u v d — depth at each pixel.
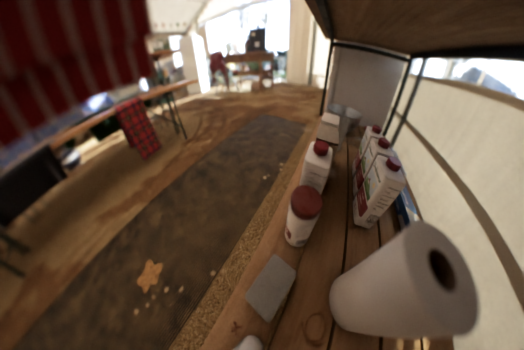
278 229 0.346
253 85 2.720
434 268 0.080
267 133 1.206
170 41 4.091
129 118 0.634
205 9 3.602
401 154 0.761
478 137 0.203
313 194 0.251
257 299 0.202
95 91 0.059
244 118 1.501
